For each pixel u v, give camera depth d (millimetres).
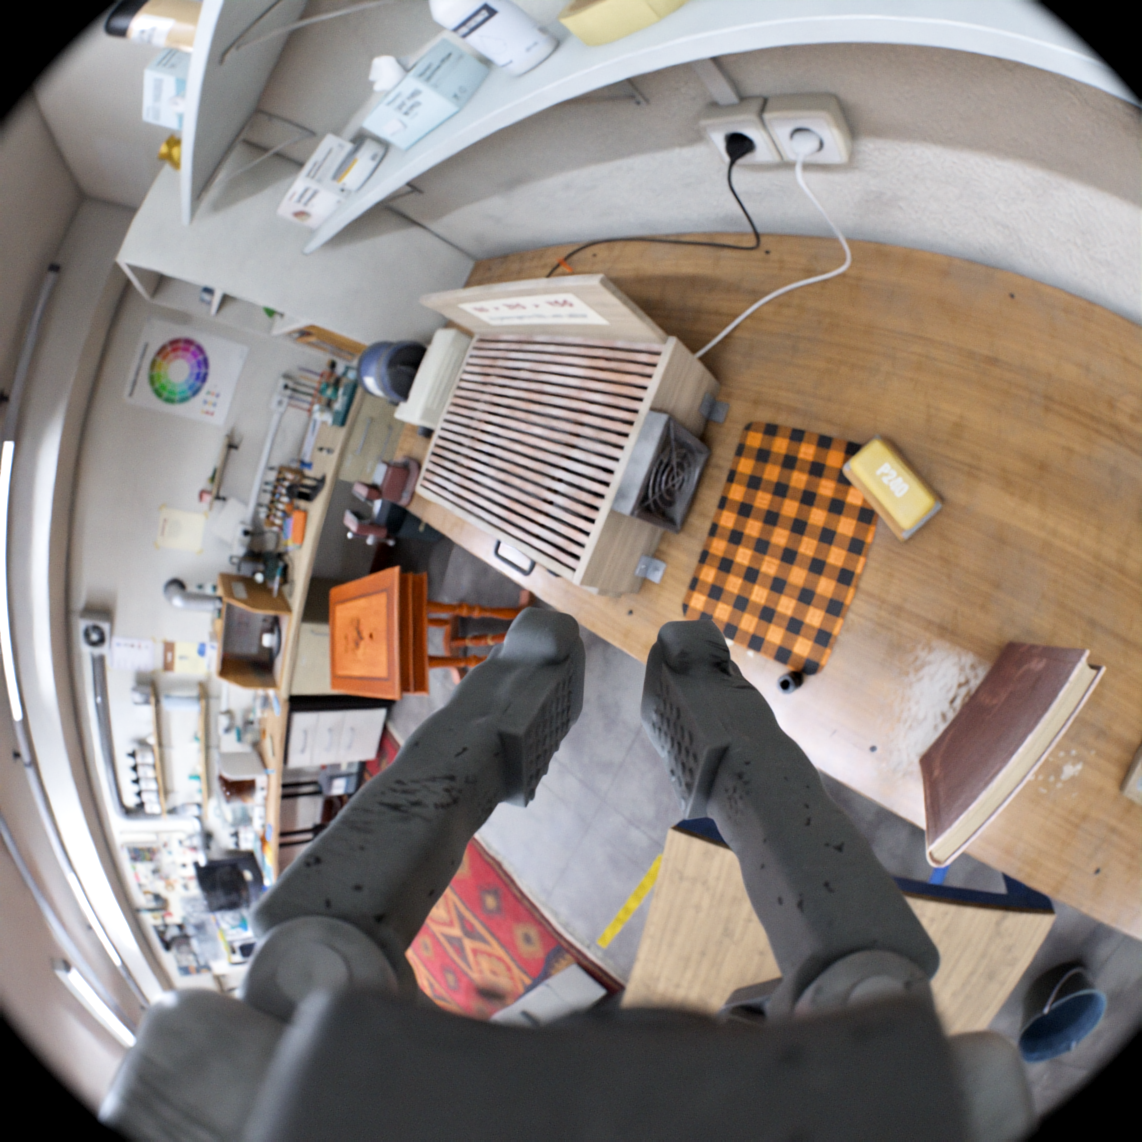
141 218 468
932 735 379
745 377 567
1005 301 338
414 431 1086
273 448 2094
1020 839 282
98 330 1036
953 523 392
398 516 2463
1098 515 274
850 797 1120
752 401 558
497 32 207
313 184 514
